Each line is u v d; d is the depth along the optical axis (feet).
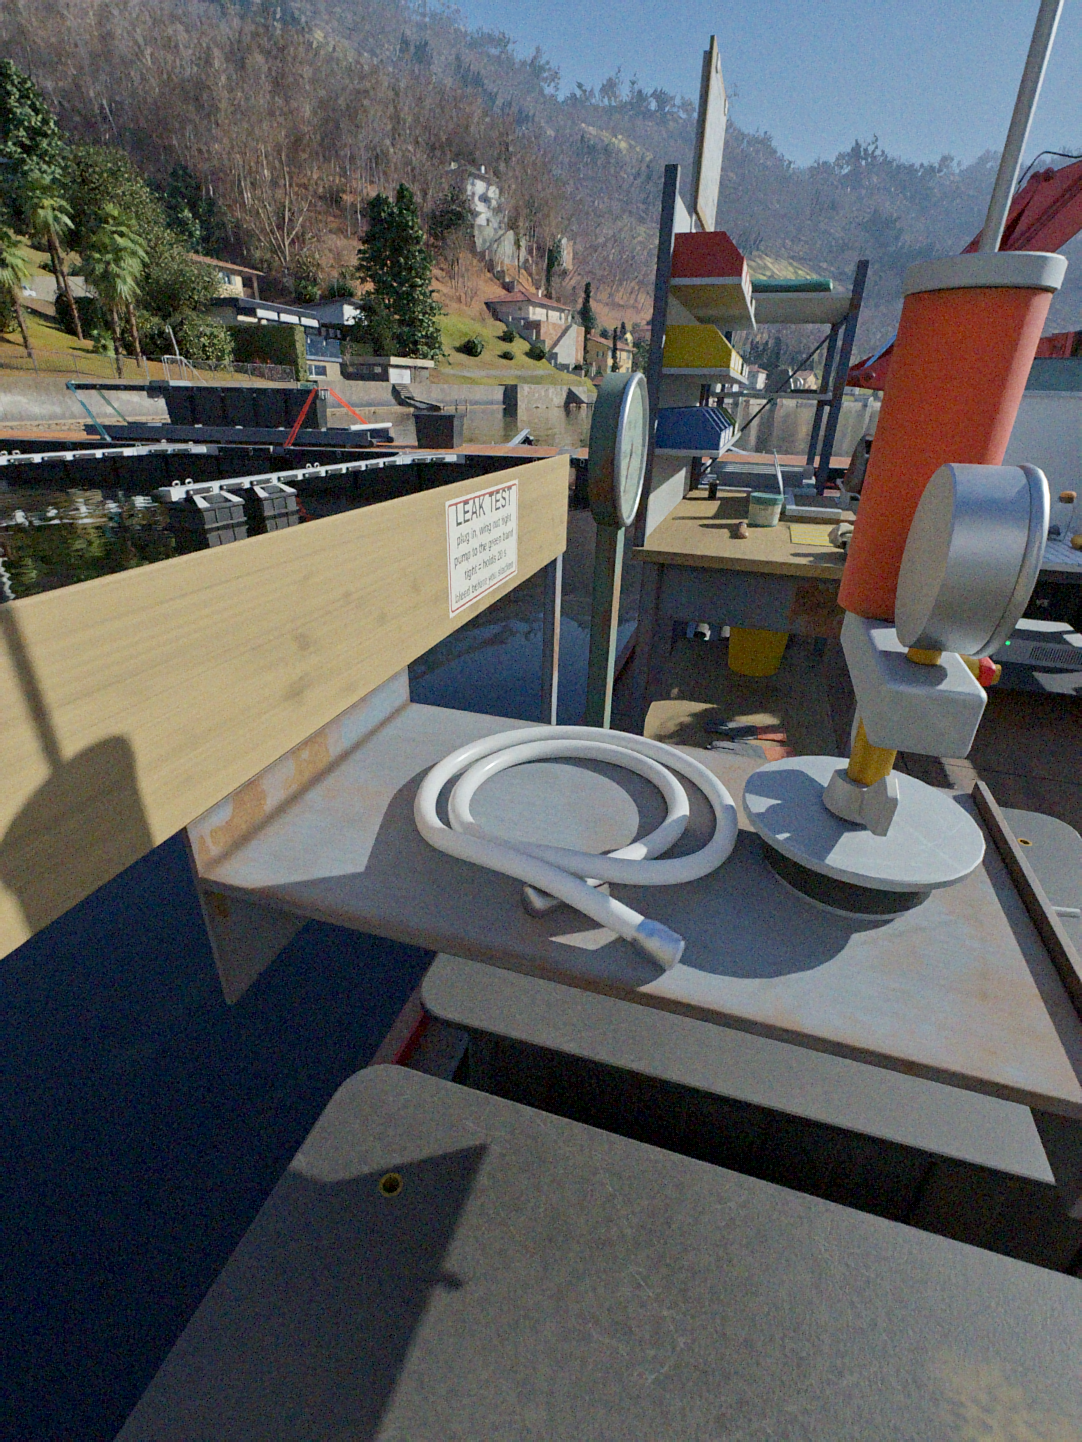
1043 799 7.603
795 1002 1.033
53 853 0.969
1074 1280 1.451
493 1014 2.043
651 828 1.439
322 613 1.506
